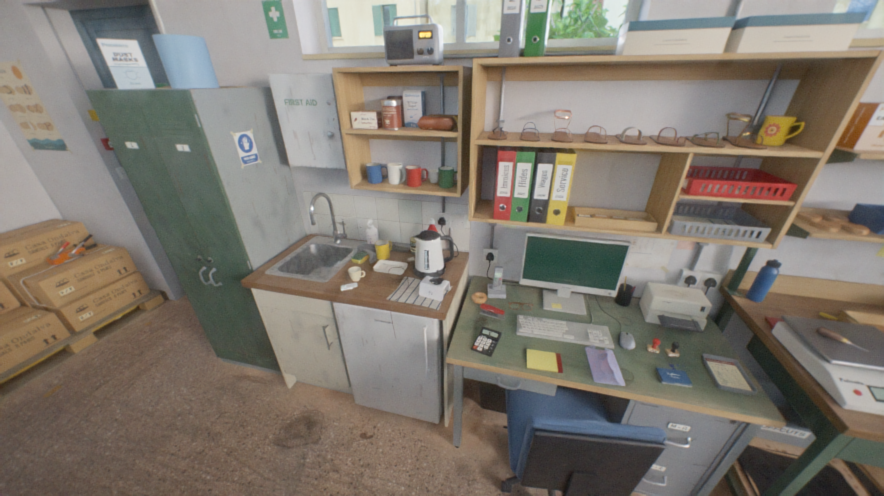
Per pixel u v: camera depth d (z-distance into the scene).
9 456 1.760
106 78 2.301
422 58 1.367
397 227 1.998
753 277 1.577
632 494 1.582
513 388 1.389
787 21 0.987
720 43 1.042
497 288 1.803
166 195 1.654
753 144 1.189
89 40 2.192
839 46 0.993
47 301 2.298
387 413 1.974
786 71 1.215
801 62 1.194
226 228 1.658
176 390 2.130
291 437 1.845
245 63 1.749
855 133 1.133
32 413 1.988
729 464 1.334
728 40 1.095
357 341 1.692
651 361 1.383
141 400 2.065
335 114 1.601
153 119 1.446
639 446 0.978
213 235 1.707
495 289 1.807
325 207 2.063
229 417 1.957
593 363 1.374
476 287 1.885
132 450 1.785
